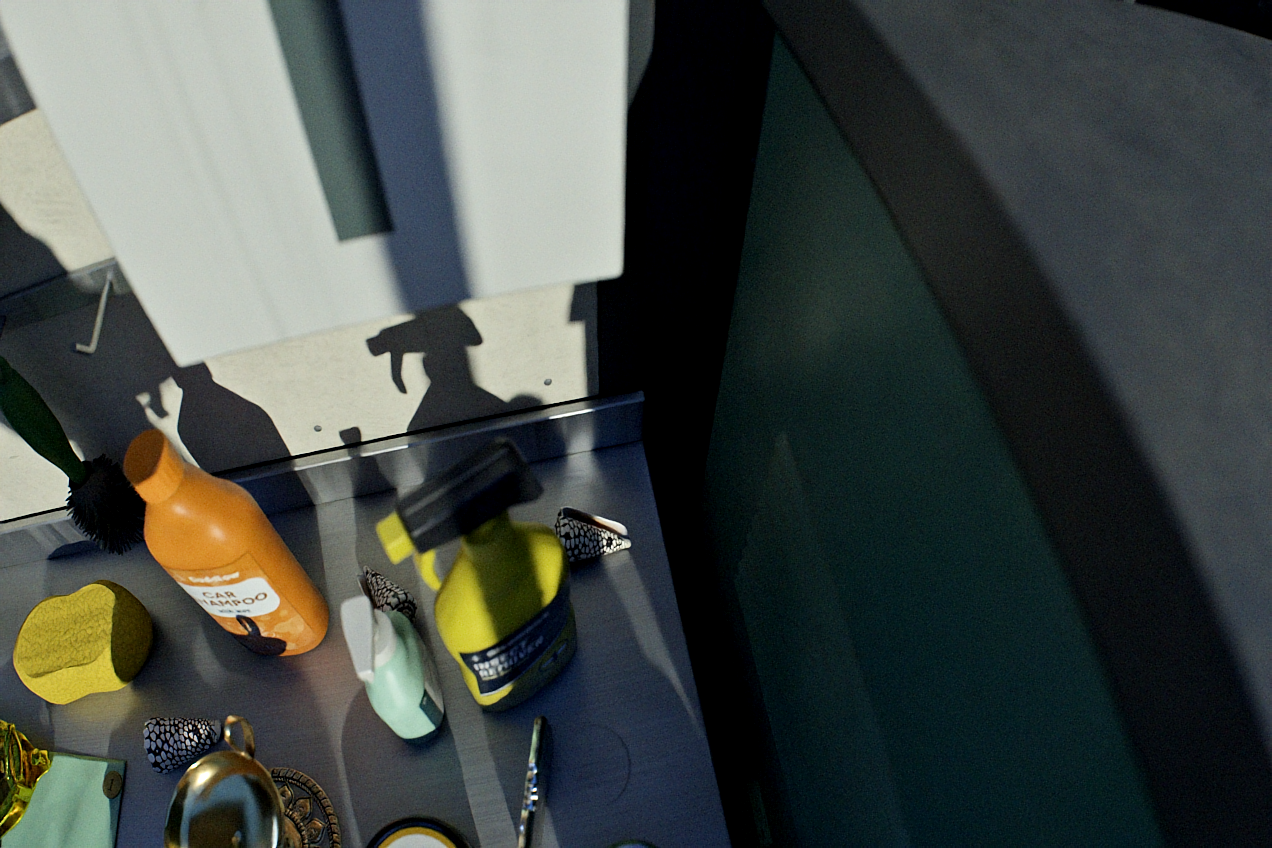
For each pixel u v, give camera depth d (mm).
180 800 435
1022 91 222
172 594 610
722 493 603
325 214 301
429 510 361
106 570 617
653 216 1142
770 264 411
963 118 209
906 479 285
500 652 477
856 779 371
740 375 505
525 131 297
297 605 540
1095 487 164
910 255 257
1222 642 124
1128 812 164
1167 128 223
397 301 351
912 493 282
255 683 573
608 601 627
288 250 309
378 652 460
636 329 608
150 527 428
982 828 245
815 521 397
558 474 691
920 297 255
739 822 700
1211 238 189
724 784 754
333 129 271
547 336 589
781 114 357
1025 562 210
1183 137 222
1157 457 144
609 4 261
